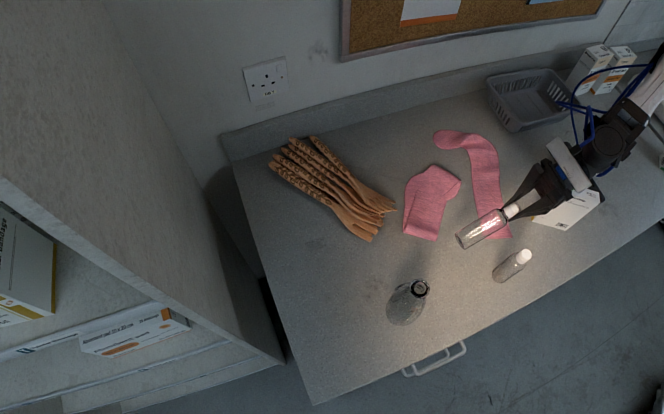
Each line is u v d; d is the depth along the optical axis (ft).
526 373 4.770
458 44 2.702
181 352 2.281
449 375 4.809
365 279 2.403
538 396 4.599
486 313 2.283
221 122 2.513
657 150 2.981
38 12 0.797
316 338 2.222
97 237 0.887
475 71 2.982
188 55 1.939
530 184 1.872
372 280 2.400
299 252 2.493
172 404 4.581
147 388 3.183
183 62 1.964
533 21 2.660
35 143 0.688
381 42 2.377
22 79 0.675
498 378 4.758
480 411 4.549
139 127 1.633
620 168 2.859
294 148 2.830
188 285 1.642
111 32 1.507
